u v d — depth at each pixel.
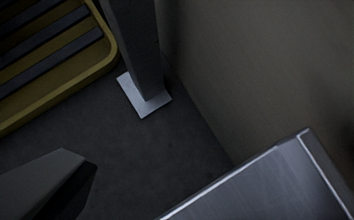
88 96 1.335
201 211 0.456
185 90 1.337
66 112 1.331
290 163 0.446
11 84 1.247
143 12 0.716
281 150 0.449
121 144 1.323
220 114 1.039
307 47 0.426
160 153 1.320
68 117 1.330
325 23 0.370
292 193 0.458
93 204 1.307
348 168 0.505
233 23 0.584
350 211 0.377
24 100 1.320
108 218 1.304
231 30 0.609
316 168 0.382
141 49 0.874
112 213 1.305
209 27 0.701
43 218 0.068
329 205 0.405
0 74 1.327
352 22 0.334
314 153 0.382
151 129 1.327
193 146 1.322
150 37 0.841
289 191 0.458
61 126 1.327
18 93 1.322
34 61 1.330
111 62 1.280
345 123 0.445
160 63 1.043
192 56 0.953
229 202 0.457
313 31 0.397
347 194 0.379
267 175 0.459
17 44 1.258
